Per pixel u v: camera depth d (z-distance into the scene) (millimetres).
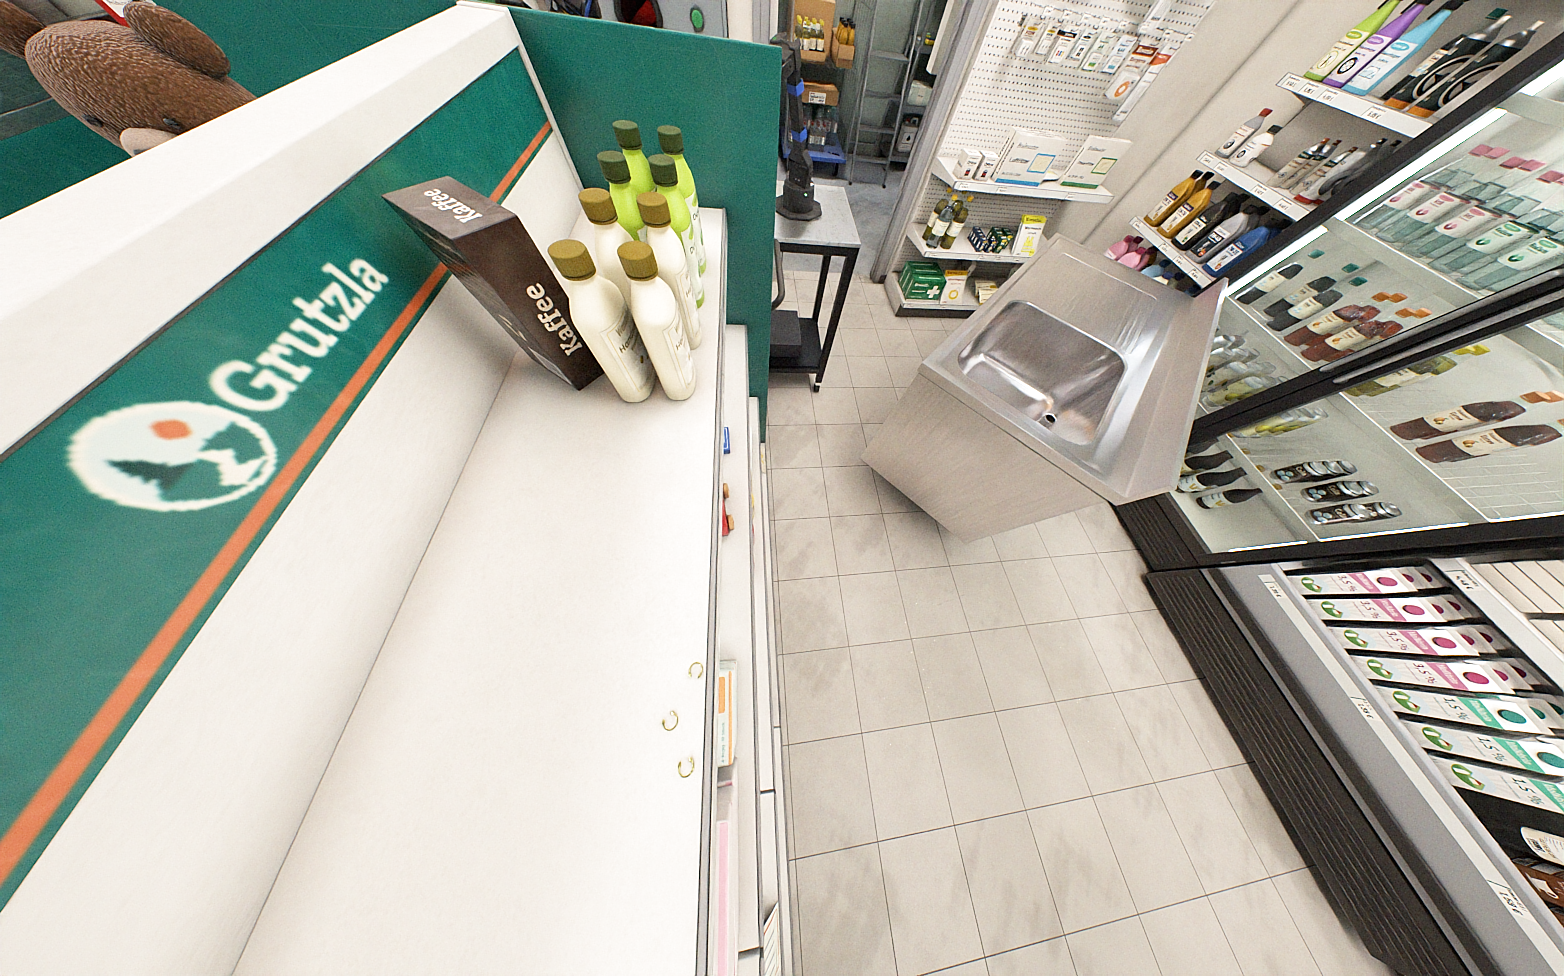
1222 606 1314
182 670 167
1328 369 1073
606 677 260
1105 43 1428
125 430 154
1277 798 1201
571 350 354
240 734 185
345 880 198
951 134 1755
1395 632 1018
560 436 361
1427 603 983
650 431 376
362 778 220
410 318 285
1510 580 899
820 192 1331
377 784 219
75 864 140
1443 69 1054
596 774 233
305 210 217
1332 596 1198
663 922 204
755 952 384
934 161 1863
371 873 201
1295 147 1464
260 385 196
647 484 344
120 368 153
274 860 196
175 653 165
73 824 140
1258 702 1226
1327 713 1073
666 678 264
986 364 1469
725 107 515
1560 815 942
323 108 236
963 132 1752
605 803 226
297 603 210
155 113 244
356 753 225
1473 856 858
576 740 240
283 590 204
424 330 297
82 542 143
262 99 233
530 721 243
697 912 207
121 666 151
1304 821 1130
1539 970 789
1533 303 788
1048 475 935
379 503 257
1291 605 1137
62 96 232
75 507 142
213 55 250
